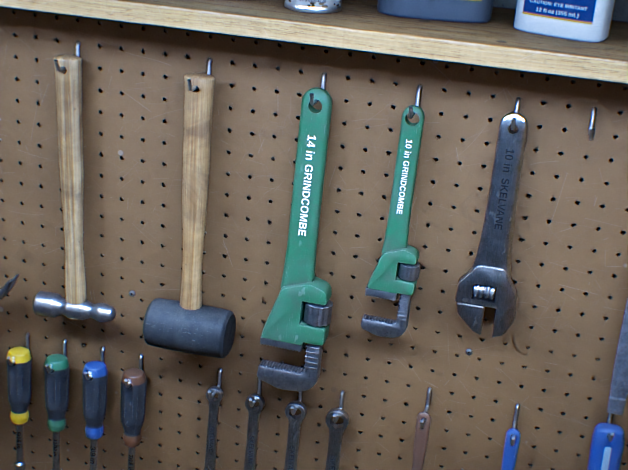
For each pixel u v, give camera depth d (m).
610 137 1.086
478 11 0.991
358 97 1.132
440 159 1.137
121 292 1.293
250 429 1.296
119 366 1.335
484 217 1.122
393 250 1.145
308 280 1.181
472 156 1.127
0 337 1.361
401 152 1.107
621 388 1.147
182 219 1.188
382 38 0.936
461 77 1.099
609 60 0.899
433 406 1.252
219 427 1.334
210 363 1.302
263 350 1.277
